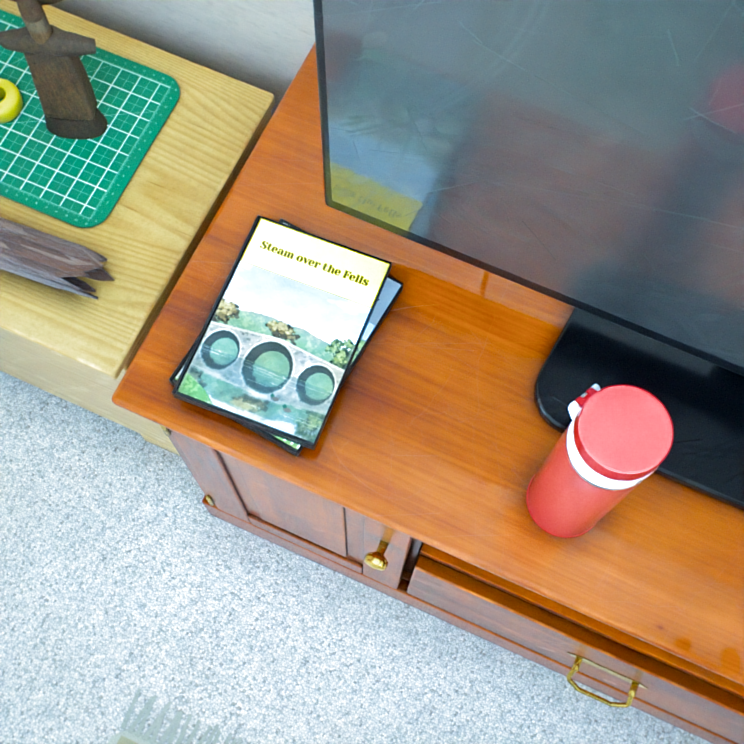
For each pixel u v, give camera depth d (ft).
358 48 2.254
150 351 3.069
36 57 3.417
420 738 4.428
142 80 3.937
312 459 2.964
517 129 2.272
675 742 4.447
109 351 3.554
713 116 1.966
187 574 4.650
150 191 3.779
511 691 4.505
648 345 3.065
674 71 1.902
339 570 4.563
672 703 3.970
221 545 4.699
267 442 2.979
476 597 3.713
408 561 4.154
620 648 3.631
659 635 2.813
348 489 2.936
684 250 2.419
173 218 3.742
